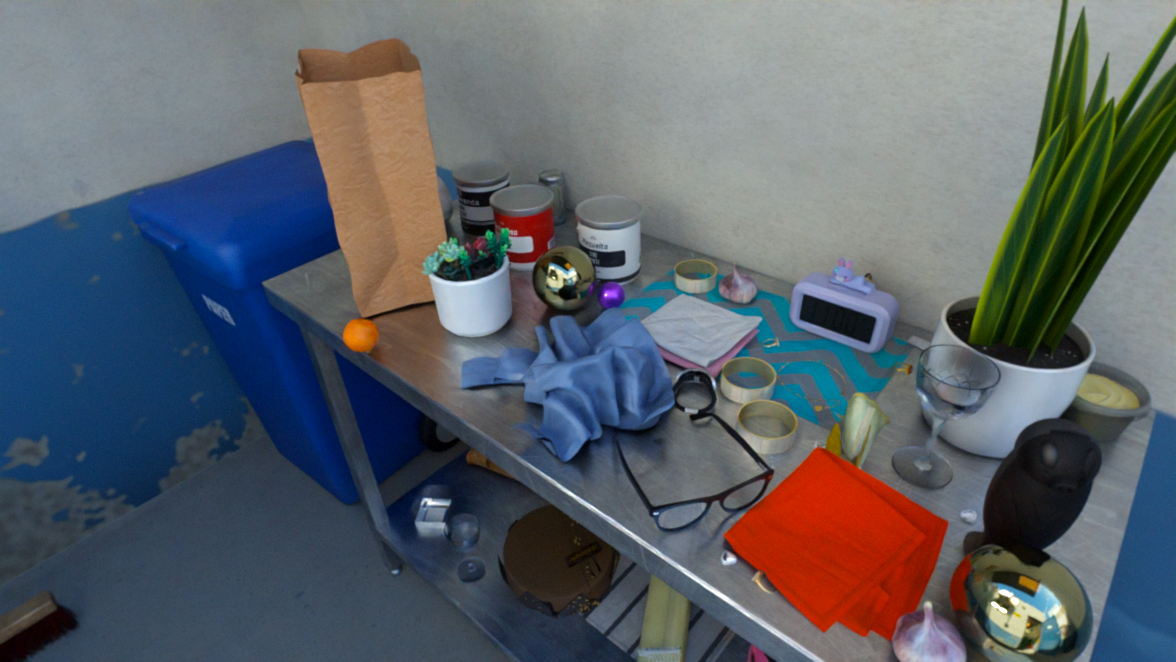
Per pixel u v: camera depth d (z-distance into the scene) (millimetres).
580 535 1389
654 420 770
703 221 1124
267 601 1584
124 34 1432
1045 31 692
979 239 834
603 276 1054
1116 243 593
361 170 909
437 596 1576
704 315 966
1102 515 652
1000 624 492
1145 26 636
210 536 1754
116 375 1679
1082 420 728
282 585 1620
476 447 828
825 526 653
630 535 669
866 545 633
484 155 1453
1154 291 731
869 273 930
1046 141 578
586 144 1228
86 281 1551
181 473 1911
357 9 1526
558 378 754
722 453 750
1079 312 793
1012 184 780
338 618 1539
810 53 872
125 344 1668
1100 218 583
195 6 1513
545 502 1545
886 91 829
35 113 1366
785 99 925
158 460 1845
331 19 1620
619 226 1001
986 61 741
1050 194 586
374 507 1476
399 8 1418
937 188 841
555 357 834
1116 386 751
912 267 911
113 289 1601
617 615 1298
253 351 1505
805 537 645
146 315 1681
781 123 946
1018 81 729
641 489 659
